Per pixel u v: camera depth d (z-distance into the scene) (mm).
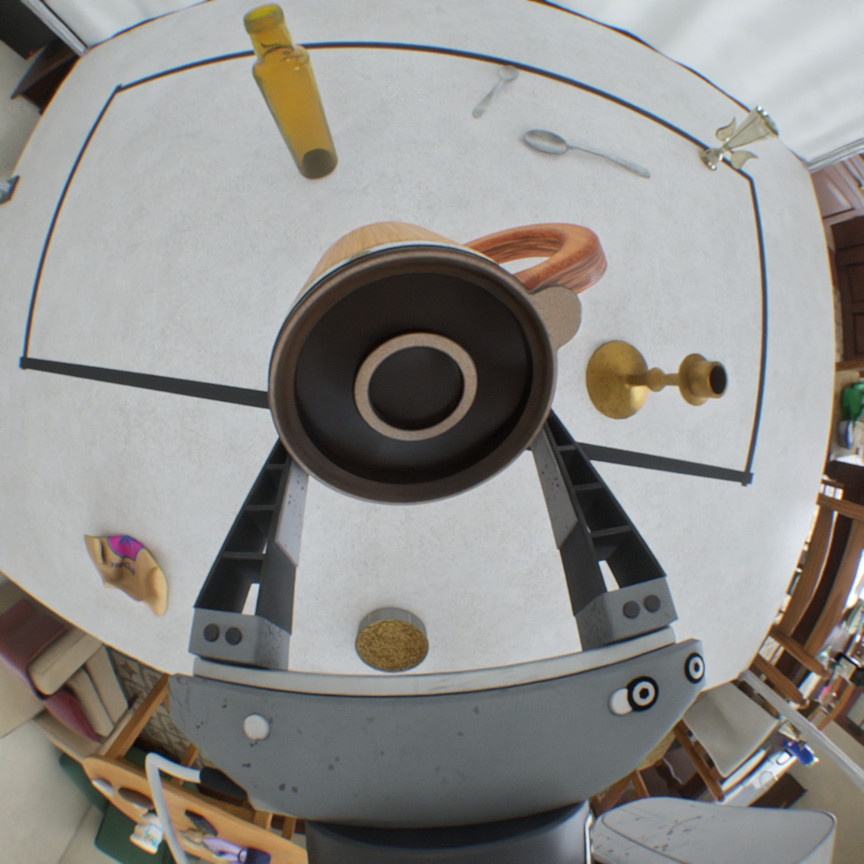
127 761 520
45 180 300
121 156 320
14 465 358
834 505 460
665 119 361
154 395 370
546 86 350
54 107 263
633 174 372
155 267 352
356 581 409
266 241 360
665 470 418
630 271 387
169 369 368
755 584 464
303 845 1192
